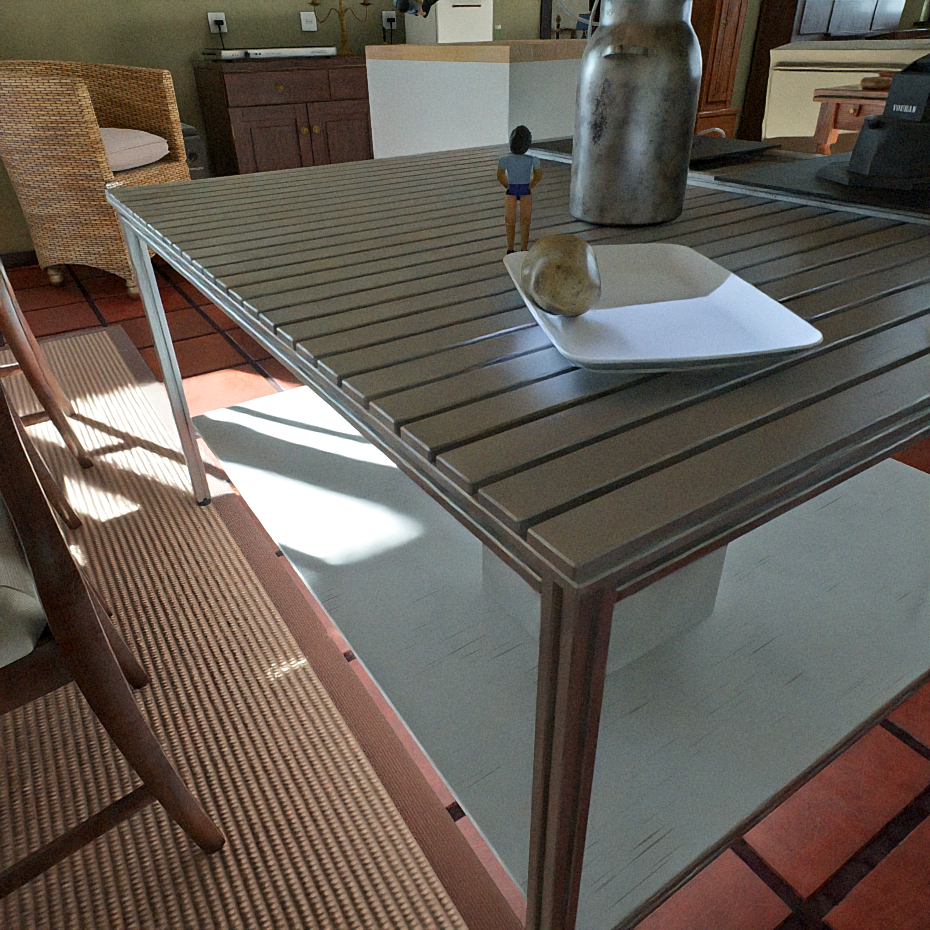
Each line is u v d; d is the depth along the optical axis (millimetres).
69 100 2637
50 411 1735
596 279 640
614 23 894
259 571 1477
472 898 913
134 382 2312
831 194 1014
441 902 910
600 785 802
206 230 1044
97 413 2126
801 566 1115
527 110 1911
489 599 1067
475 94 1963
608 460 459
